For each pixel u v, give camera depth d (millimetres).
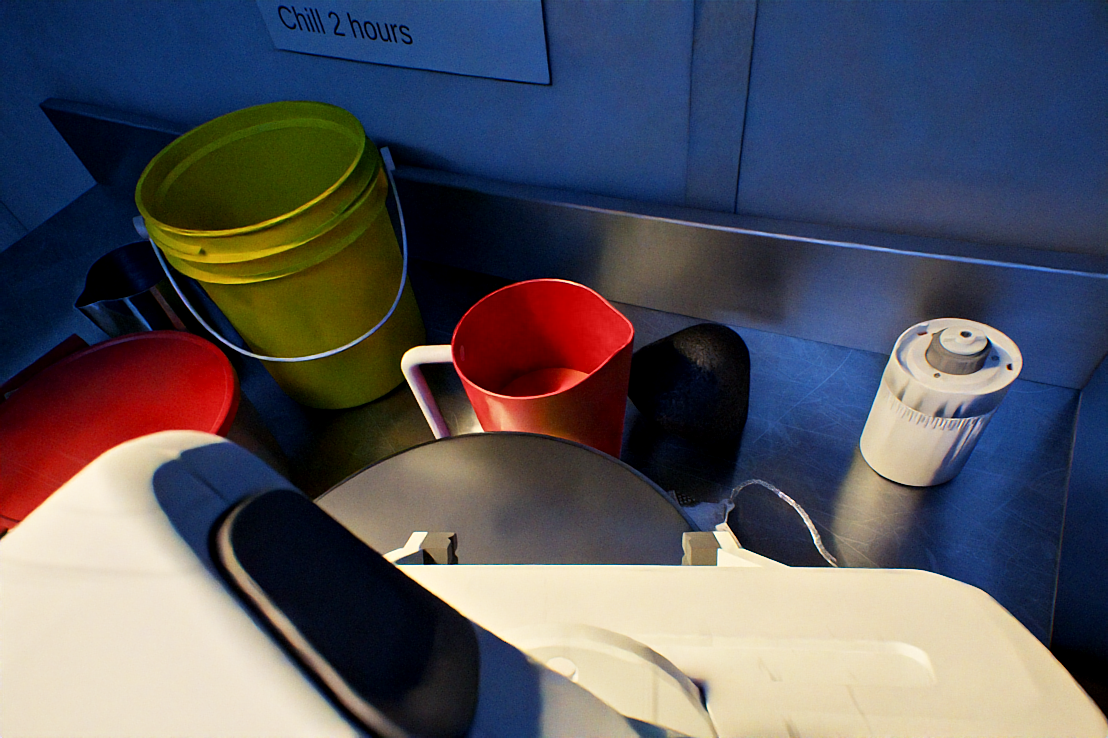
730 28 473
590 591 173
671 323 644
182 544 61
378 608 74
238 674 58
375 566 78
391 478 298
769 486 525
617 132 568
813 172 522
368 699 60
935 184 493
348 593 72
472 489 288
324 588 70
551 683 80
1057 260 480
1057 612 777
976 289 508
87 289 636
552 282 470
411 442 607
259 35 669
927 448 472
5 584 64
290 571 67
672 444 562
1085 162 448
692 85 510
